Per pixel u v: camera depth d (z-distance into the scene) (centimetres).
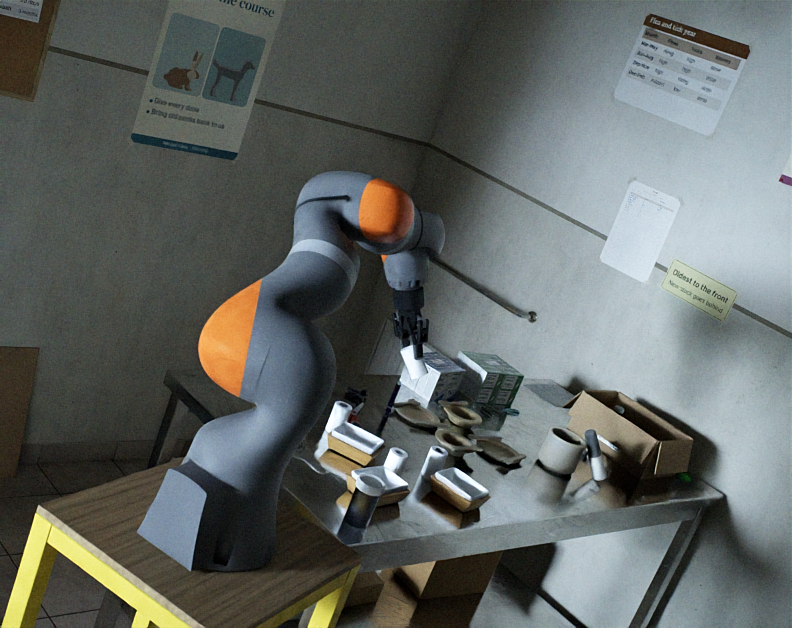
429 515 237.6
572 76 376.3
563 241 375.1
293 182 388.1
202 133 353.6
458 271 409.3
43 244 334.7
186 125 348.2
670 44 349.0
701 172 338.6
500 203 396.4
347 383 295.5
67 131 322.5
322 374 176.6
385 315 436.3
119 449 391.9
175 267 371.6
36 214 328.5
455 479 253.7
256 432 178.6
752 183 326.2
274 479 183.8
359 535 217.2
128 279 361.3
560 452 287.8
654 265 348.7
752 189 326.1
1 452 351.5
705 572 330.1
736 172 330.1
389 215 202.6
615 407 332.7
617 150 361.4
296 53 363.2
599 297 363.2
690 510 320.0
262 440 178.4
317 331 179.7
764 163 323.8
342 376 299.2
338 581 198.4
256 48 351.9
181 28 331.1
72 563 325.3
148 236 358.5
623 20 362.5
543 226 381.7
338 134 391.4
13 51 299.8
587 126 370.6
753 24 328.8
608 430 315.9
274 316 177.0
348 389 287.6
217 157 361.8
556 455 288.3
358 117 393.9
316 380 176.1
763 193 323.5
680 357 340.2
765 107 324.5
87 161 331.4
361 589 314.3
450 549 242.1
